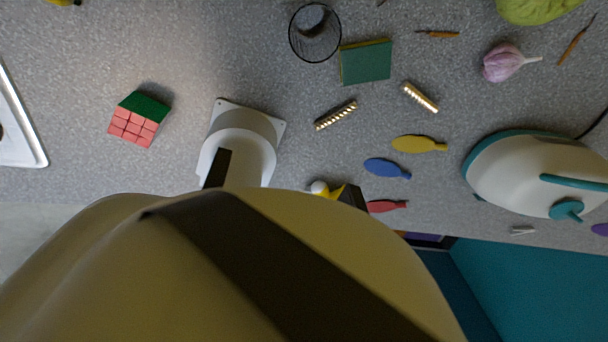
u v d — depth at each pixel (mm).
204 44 420
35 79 438
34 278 208
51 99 456
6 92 444
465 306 1854
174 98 466
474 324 1771
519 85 504
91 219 251
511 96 516
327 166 578
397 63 460
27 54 419
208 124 498
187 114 484
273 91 470
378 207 655
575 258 1437
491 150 531
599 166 498
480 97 511
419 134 548
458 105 517
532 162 488
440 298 51
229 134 428
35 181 544
